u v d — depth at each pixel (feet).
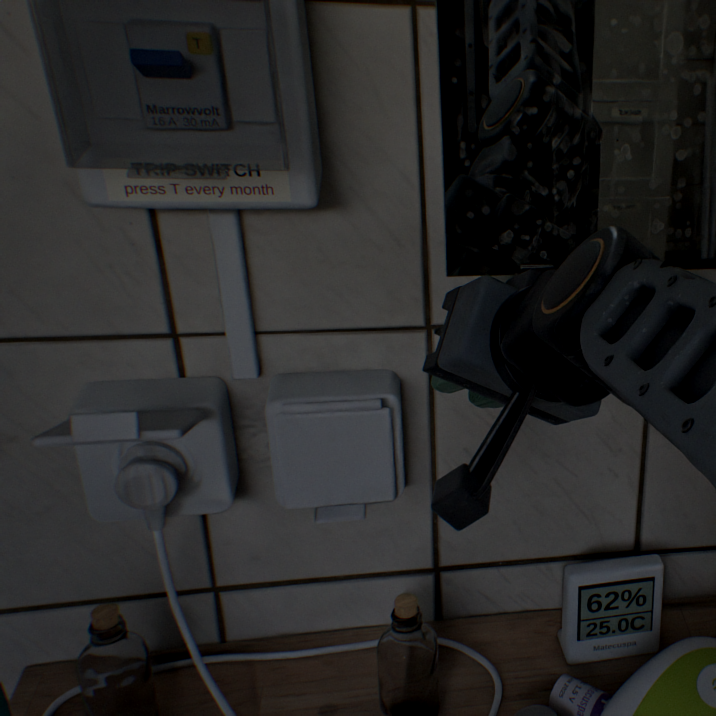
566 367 1.853
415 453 2.513
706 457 1.099
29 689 2.518
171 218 2.158
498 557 2.703
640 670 2.306
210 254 2.204
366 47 2.069
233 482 2.366
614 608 2.576
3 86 2.002
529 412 2.153
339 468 2.312
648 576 2.572
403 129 2.152
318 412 2.243
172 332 2.274
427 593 2.715
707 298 1.321
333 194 2.189
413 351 2.386
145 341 2.271
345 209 2.208
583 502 2.671
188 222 2.167
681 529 2.766
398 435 2.335
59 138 2.056
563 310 1.674
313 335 2.328
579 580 2.525
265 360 2.336
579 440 2.581
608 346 1.479
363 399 2.278
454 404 2.469
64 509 2.422
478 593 2.748
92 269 2.181
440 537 2.640
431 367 2.026
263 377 2.355
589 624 2.577
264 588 2.621
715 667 2.292
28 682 2.537
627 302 1.576
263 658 2.598
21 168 2.071
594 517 2.700
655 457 2.644
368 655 2.627
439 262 2.297
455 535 2.646
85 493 2.269
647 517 2.728
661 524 2.747
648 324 1.429
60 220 2.126
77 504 2.422
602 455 2.614
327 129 2.127
